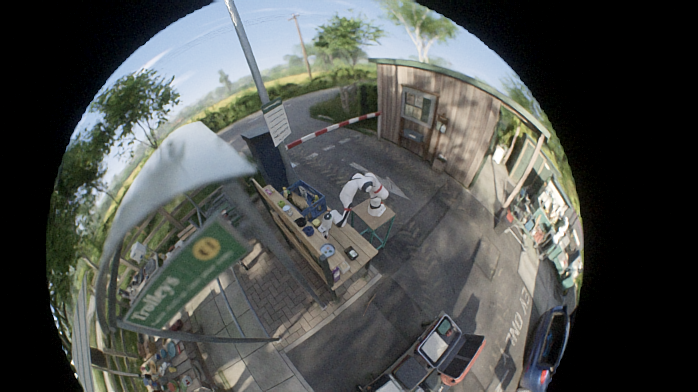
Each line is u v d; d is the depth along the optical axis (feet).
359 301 7.177
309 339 6.773
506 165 9.750
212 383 5.109
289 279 8.246
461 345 3.762
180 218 11.879
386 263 7.736
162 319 1.574
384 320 6.574
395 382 3.840
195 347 5.981
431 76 4.581
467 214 7.999
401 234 8.279
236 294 8.336
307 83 27.949
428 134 8.864
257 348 6.870
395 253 7.874
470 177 8.036
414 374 3.896
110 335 7.852
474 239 7.177
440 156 9.101
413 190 9.534
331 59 70.103
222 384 6.056
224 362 6.657
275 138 4.865
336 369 5.966
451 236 7.620
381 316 6.681
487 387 3.122
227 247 1.683
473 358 2.680
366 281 7.548
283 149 5.644
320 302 6.164
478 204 8.148
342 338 6.566
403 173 10.403
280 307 7.663
